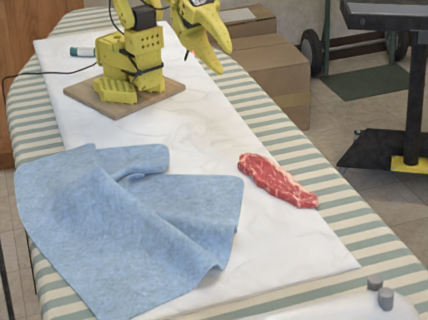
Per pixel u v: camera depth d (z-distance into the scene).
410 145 2.605
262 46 3.194
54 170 0.982
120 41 1.157
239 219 0.884
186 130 1.085
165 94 1.175
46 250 0.850
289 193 0.910
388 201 2.652
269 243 0.841
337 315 0.542
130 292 0.774
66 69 1.300
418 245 2.424
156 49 1.110
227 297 0.765
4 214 2.689
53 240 0.866
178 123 1.105
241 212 0.897
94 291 0.782
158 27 1.105
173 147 1.042
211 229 0.832
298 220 0.878
